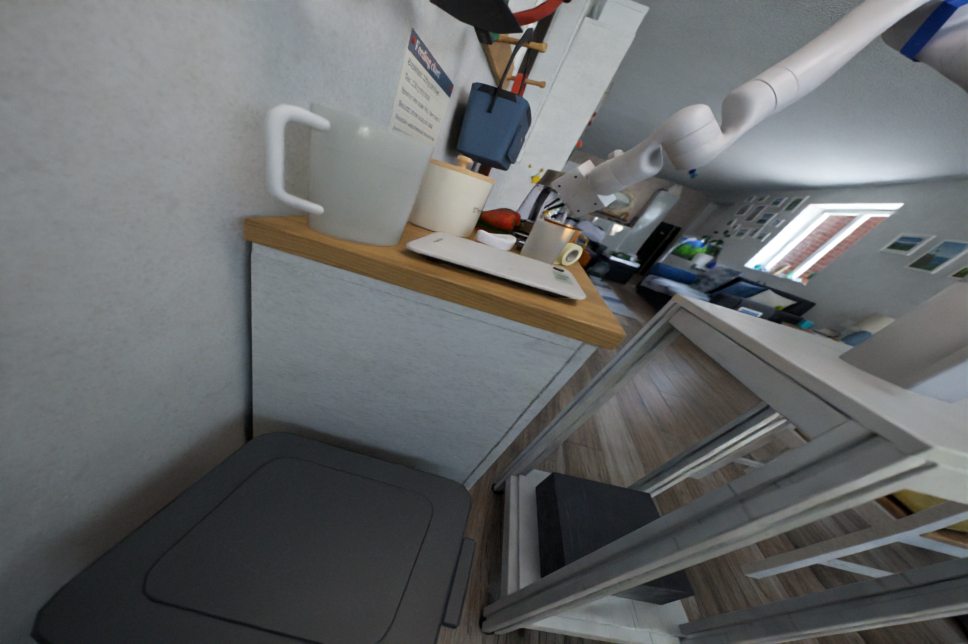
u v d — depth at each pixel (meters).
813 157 2.910
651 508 0.719
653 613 0.596
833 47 0.389
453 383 0.412
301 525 0.361
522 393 0.406
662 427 1.451
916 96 1.721
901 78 1.628
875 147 2.385
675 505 1.033
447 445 0.493
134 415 0.329
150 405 0.342
